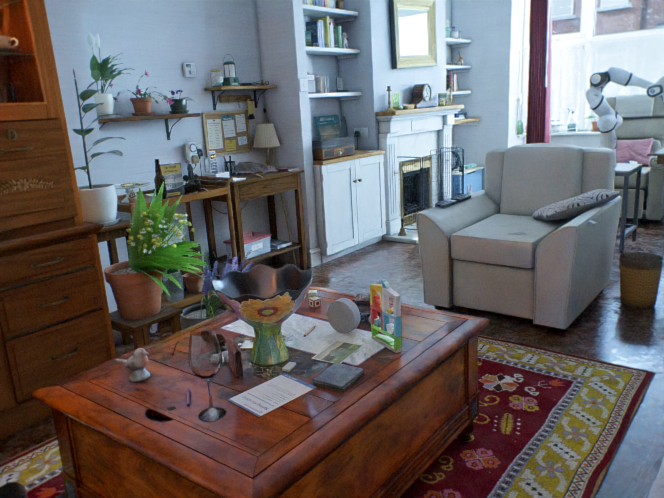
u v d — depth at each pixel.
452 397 1.948
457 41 6.223
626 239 4.757
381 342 1.839
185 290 3.656
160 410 1.520
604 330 3.018
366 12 4.759
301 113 4.207
